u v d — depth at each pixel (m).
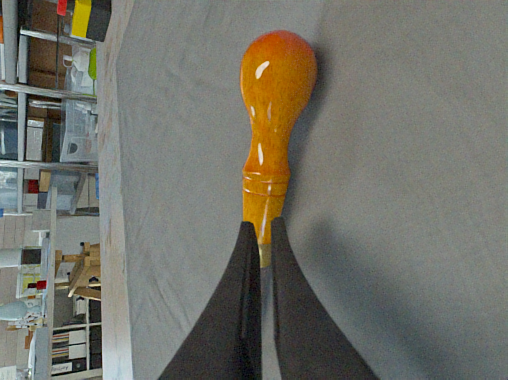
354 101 0.127
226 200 0.210
